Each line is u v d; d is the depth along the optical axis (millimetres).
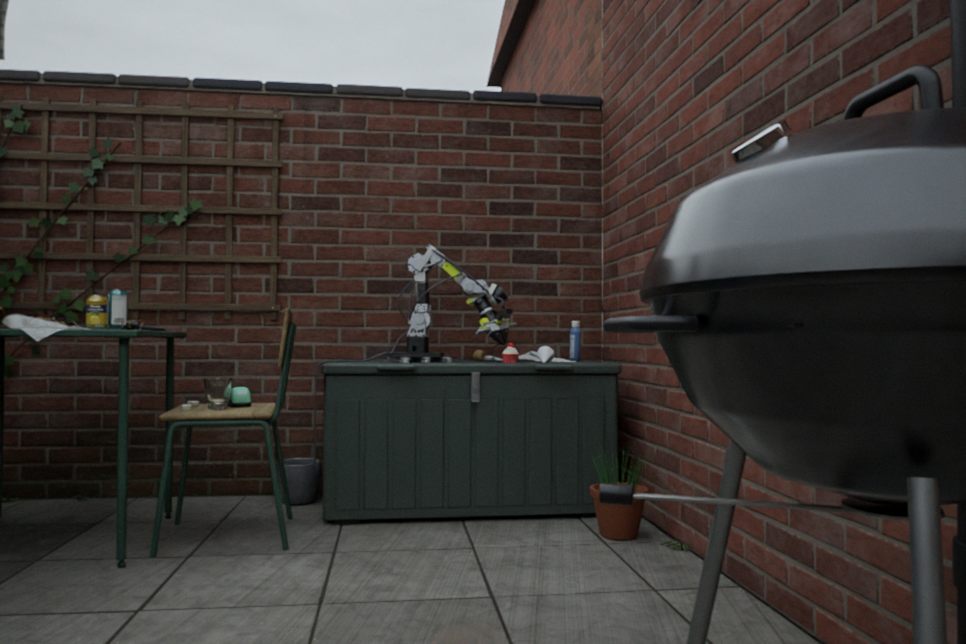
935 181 497
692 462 2344
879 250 494
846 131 581
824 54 1635
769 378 576
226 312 3130
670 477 2521
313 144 3212
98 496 3059
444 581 2041
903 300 495
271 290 3157
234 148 3164
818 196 536
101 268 3081
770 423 599
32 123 3058
